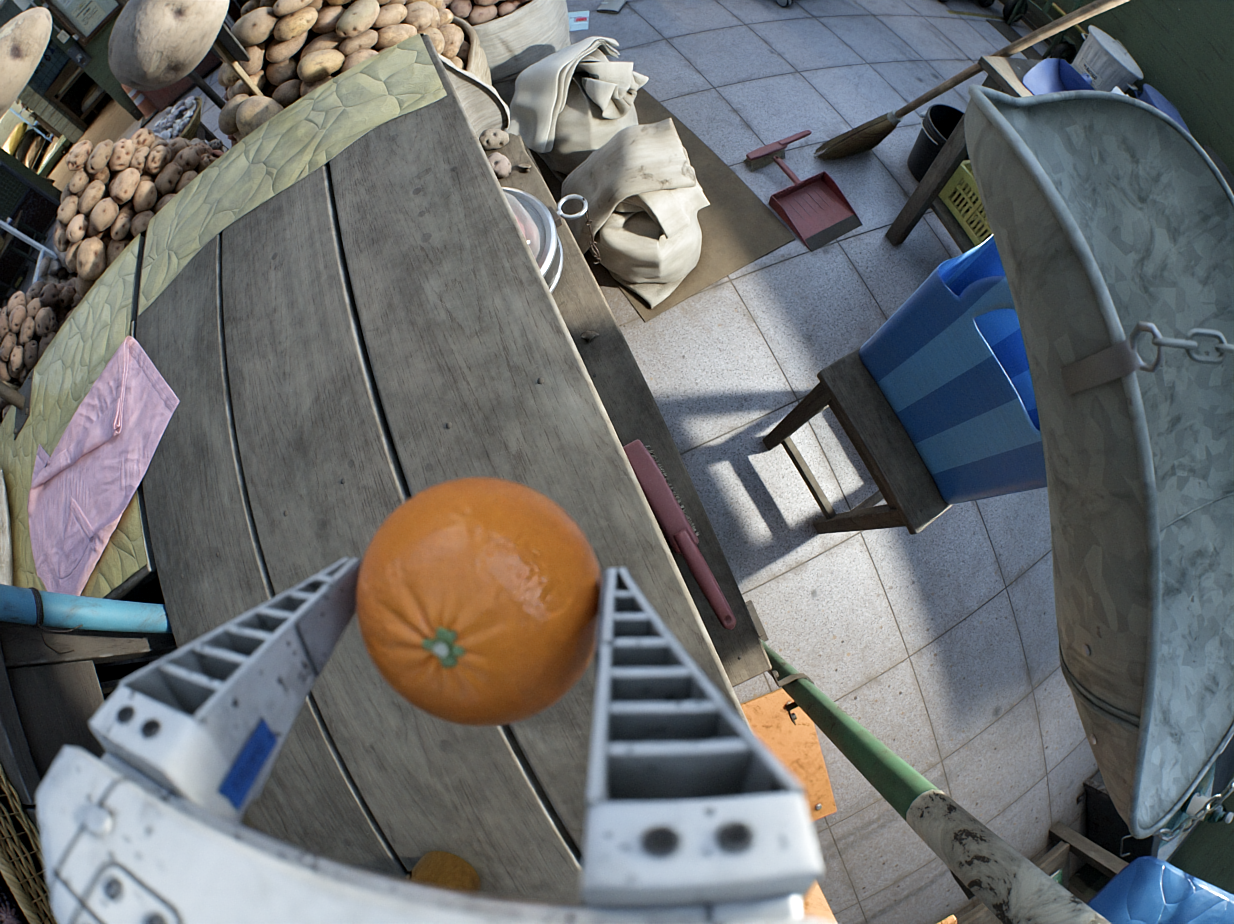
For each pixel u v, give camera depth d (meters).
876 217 1.436
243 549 0.437
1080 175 0.226
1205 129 0.835
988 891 0.164
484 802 0.386
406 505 0.108
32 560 0.467
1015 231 0.164
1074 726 1.114
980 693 1.185
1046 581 1.217
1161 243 0.209
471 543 0.096
